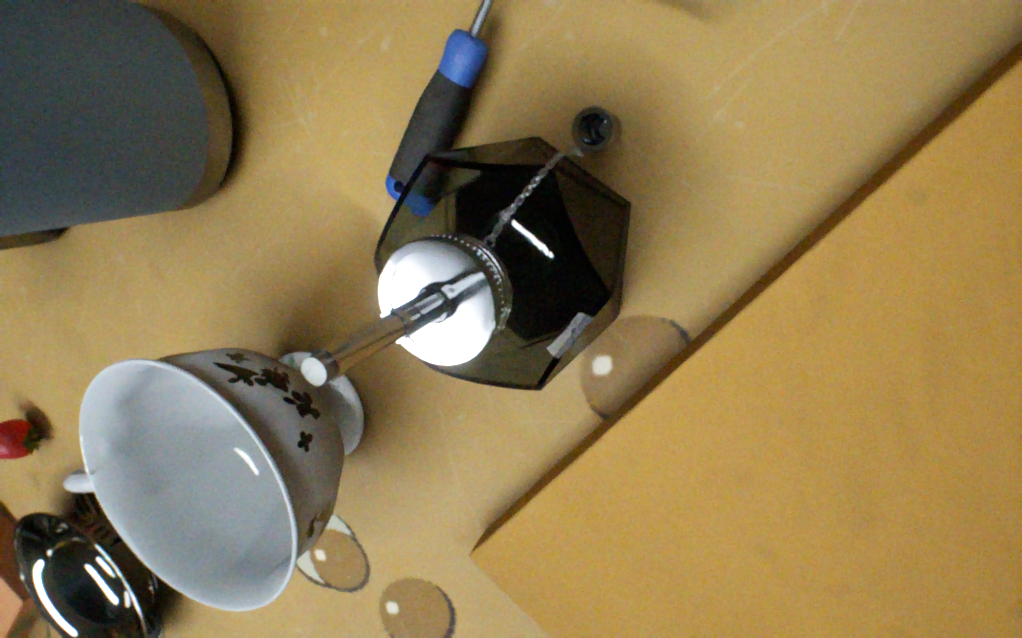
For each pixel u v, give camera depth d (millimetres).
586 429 215
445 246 132
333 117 215
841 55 153
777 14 156
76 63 170
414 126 189
